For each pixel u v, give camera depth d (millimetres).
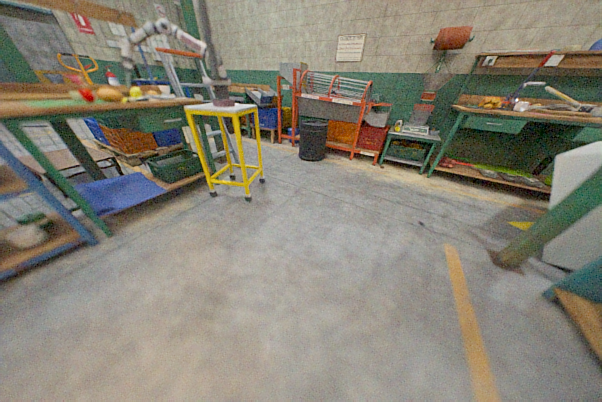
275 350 737
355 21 2386
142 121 1154
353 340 778
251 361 704
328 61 2778
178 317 821
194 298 896
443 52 2075
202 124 1518
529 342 803
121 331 766
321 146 2489
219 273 1018
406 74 2384
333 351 743
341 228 1392
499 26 1834
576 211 878
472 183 2209
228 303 883
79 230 1051
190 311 845
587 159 981
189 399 613
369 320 849
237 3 3052
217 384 646
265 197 1716
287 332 792
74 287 914
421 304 924
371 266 1107
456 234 1396
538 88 1898
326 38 2645
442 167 2206
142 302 869
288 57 3056
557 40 1708
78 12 1073
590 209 851
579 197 855
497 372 711
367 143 2679
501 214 1661
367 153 2531
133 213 1426
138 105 1103
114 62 3217
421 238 1339
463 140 2416
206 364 690
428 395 648
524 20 1745
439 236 1367
